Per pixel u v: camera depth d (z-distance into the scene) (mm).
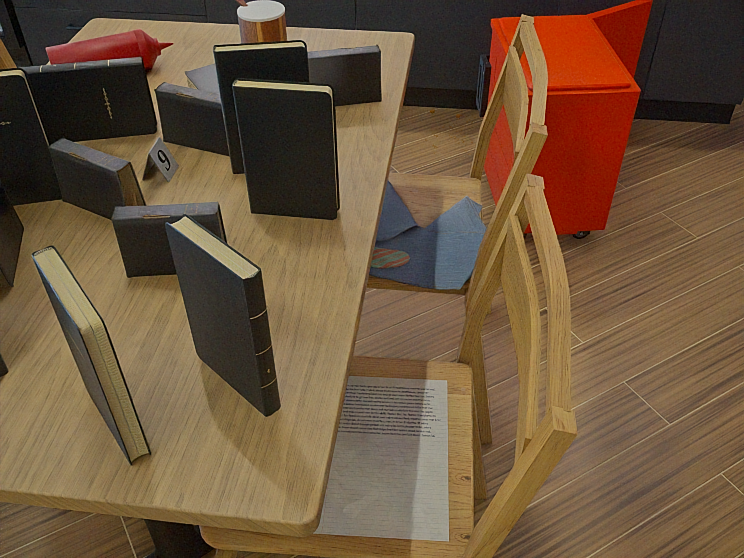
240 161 1223
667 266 2188
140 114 1306
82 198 1154
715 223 2338
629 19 2390
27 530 1577
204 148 1288
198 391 894
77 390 897
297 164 1082
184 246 786
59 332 970
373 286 1509
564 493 1631
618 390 1844
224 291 767
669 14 2498
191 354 939
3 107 1070
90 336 687
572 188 2103
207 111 1239
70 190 1159
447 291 1495
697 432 1749
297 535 779
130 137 1327
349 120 1365
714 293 2101
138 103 1292
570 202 2136
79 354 767
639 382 1863
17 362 931
